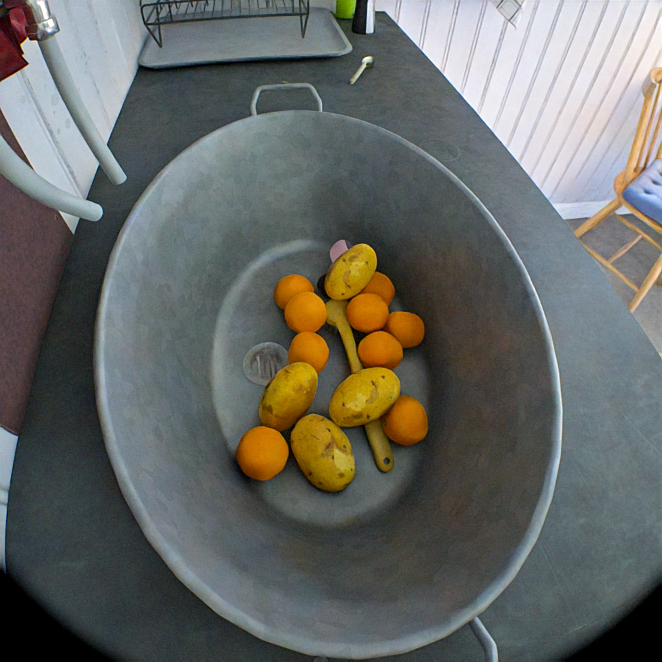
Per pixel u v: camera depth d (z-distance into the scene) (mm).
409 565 296
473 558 261
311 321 518
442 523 331
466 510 321
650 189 1238
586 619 222
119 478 254
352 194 621
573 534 261
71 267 400
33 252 342
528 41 1139
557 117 1393
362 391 432
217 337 557
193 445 386
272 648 215
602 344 367
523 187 521
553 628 221
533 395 332
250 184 598
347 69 737
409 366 546
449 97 681
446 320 509
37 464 274
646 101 1087
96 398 290
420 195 539
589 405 327
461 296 483
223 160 552
